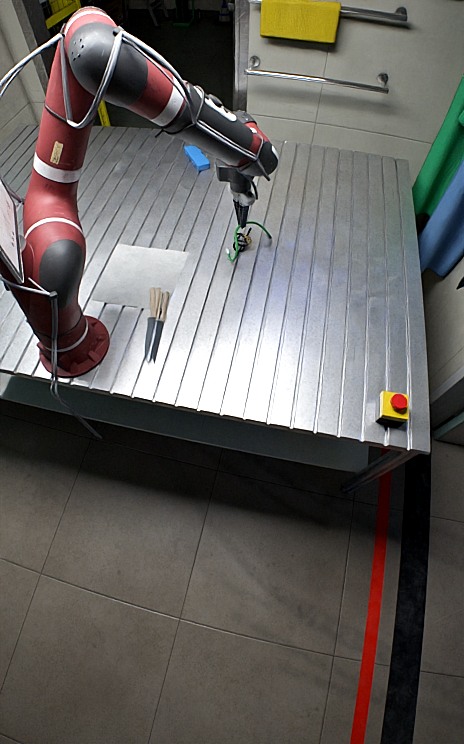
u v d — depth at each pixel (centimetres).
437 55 126.8
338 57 137.7
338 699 118.9
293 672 123.7
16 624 130.1
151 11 394.0
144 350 104.4
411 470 158.1
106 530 147.8
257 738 113.5
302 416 94.9
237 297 112.9
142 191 137.8
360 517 149.6
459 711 114.8
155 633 130.1
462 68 128.1
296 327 107.7
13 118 175.2
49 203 78.0
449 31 118.5
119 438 166.4
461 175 116.0
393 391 97.9
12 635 128.2
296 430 94.9
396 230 127.2
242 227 115.3
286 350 104.1
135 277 117.0
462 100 124.7
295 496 154.1
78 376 100.7
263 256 120.9
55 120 67.3
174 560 142.6
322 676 122.7
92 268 119.3
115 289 114.8
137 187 139.0
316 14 120.0
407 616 131.3
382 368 101.2
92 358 101.2
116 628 130.7
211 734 114.2
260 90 157.4
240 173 93.7
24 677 121.4
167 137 156.0
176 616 133.0
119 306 111.7
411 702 117.1
